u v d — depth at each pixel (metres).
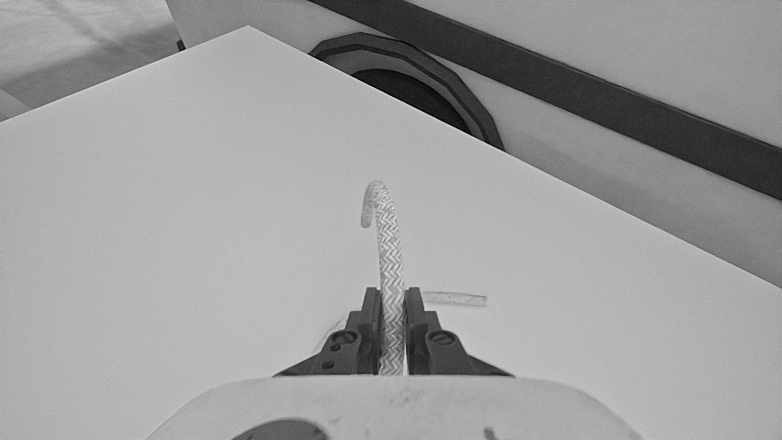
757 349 0.365
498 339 0.329
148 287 0.309
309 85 0.540
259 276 0.332
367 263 0.358
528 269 0.385
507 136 0.767
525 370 0.314
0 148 0.378
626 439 0.052
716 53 0.483
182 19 1.091
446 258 0.377
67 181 0.365
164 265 0.324
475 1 0.598
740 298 0.405
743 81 0.490
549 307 0.359
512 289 0.365
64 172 0.372
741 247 0.671
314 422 0.054
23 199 0.345
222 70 0.530
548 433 0.052
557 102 0.641
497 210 0.434
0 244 0.313
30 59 1.705
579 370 0.322
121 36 1.946
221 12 0.969
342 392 0.064
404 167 0.457
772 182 0.554
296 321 0.310
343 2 0.725
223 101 0.485
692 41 0.487
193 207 0.369
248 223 0.367
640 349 0.345
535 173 0.490
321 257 0.354
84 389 0.256
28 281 0.297
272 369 0.283
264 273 0.334
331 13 0.774
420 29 0.678
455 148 0.498
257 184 0.401
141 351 0.277
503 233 0.412
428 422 0.054
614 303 0.374
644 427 0.299
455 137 0.514
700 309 0.386
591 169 0.717
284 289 0.327
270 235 0.362
